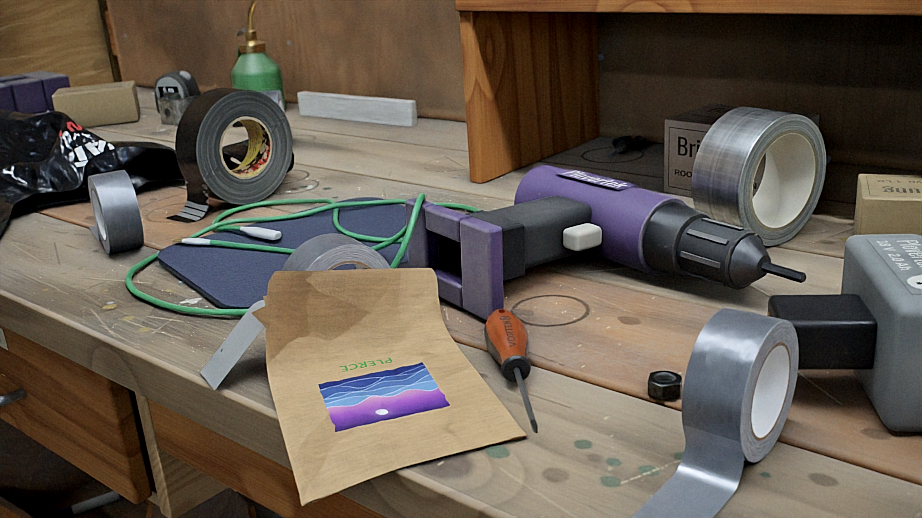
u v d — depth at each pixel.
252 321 0.597
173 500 0.788
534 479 0.468
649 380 0.535
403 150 1.161
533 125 1.039
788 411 0.487
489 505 0.450
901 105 0.910
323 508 0.621
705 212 0.752
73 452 0.840
